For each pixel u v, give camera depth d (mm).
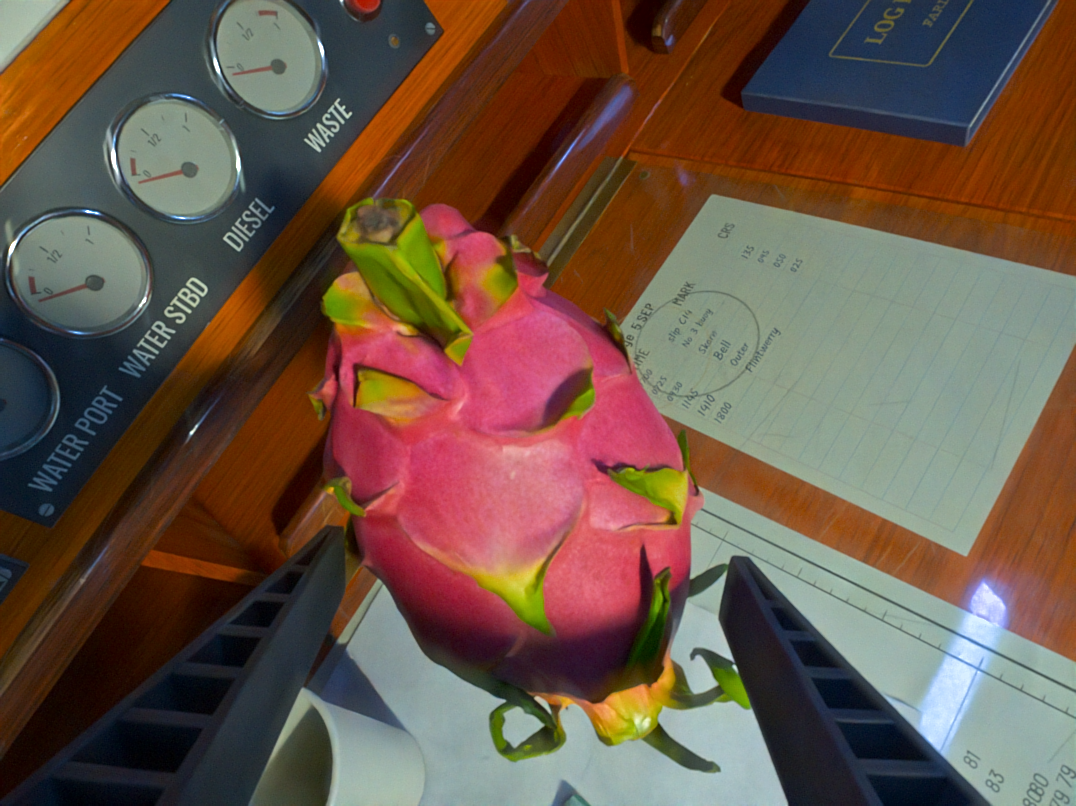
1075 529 279
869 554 310
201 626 474
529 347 108
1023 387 314
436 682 372
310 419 528
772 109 464
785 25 507
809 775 96
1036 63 395
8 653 264
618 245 473
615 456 114
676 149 494
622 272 459
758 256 417
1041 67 392
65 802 76
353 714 321
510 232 489
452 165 610
